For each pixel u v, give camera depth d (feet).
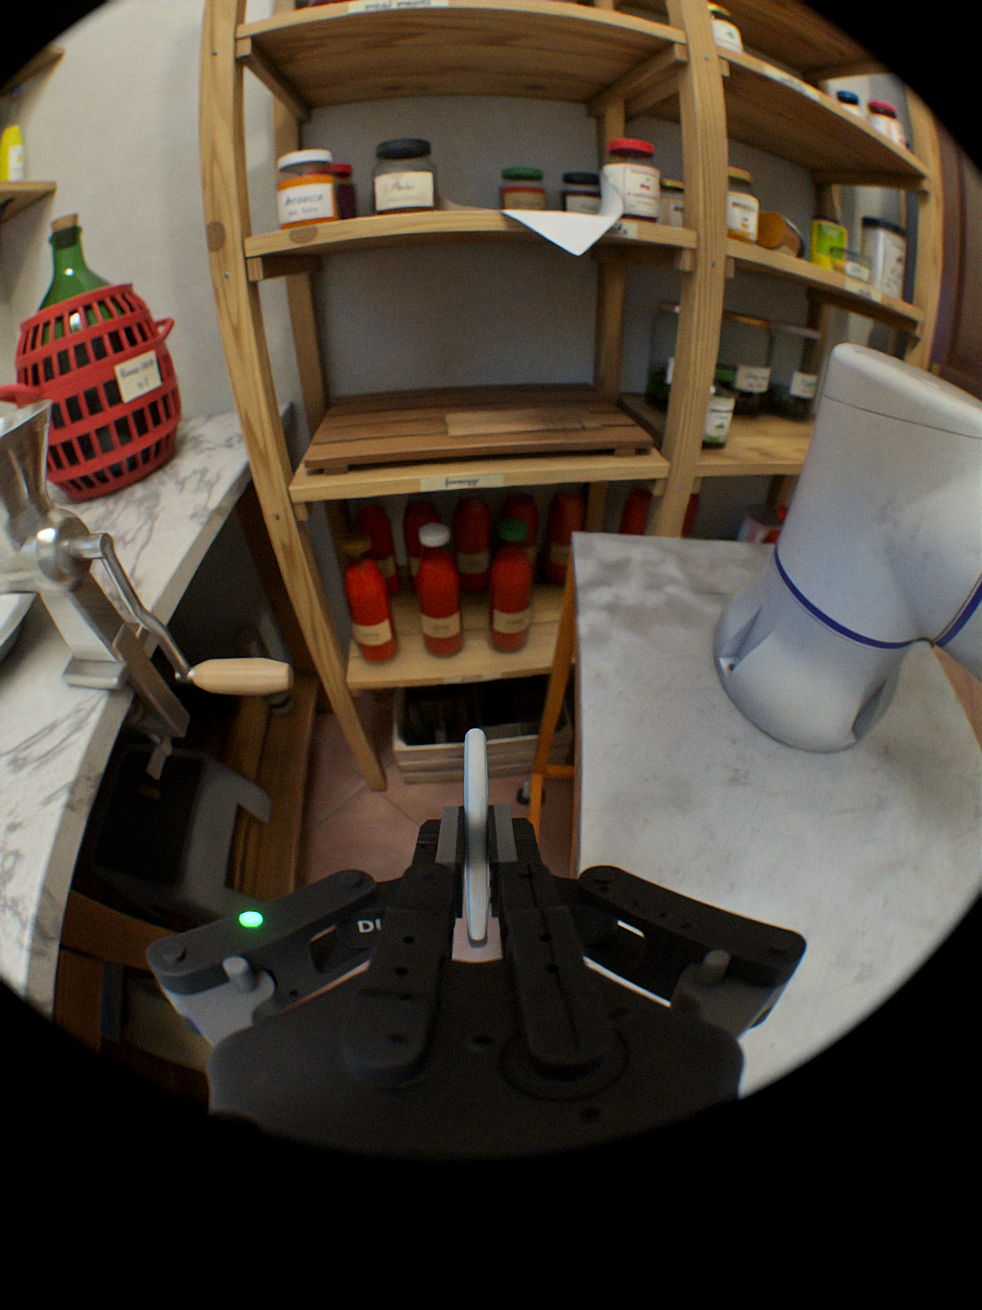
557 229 1.206
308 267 1.861
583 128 1.743
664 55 0.871
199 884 1.611
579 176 1.659
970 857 0.362
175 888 1.491
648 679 1.148
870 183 1.265
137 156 1.530
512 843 0.344
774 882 0.605
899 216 1.638
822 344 2.350
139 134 1.441
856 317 2.326
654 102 1.307
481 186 1.957
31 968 0.238
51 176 1.397
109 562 0.726
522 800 3.127
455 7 0.739
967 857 0.369
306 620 2.143
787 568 0.911
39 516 0.651
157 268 1.988
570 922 0.207
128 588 0.776
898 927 0.351
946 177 0.897
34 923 0.323
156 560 1.257
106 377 1.417
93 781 0.680
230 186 1.062
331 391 2.581
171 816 1.841
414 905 0.251
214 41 0.689
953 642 0.505
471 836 0.398
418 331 2.422
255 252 1.224
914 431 0.509
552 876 0.301
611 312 2.276
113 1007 1.007
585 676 1.180
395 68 1.225
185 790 1.995
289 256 1.562
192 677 0.925
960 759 0.625
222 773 2.237
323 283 2.209
